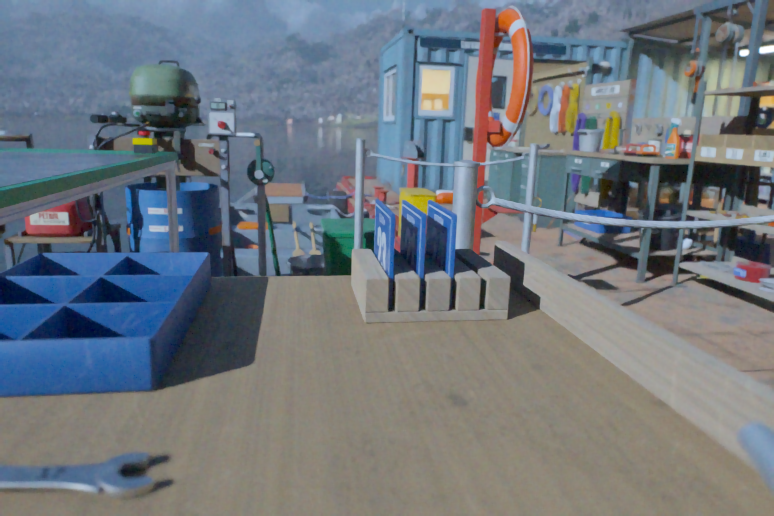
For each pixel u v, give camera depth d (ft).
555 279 2.087
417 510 1.030
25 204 3.427
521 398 1.476
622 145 17.055
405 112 27.732
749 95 11.812
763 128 12.042
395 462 1.175
